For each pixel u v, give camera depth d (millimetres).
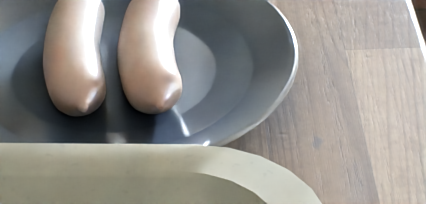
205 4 573
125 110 508
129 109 509
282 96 497
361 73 538
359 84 531
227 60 537
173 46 549
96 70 498
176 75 496
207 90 519
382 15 580
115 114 506
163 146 389
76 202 384
